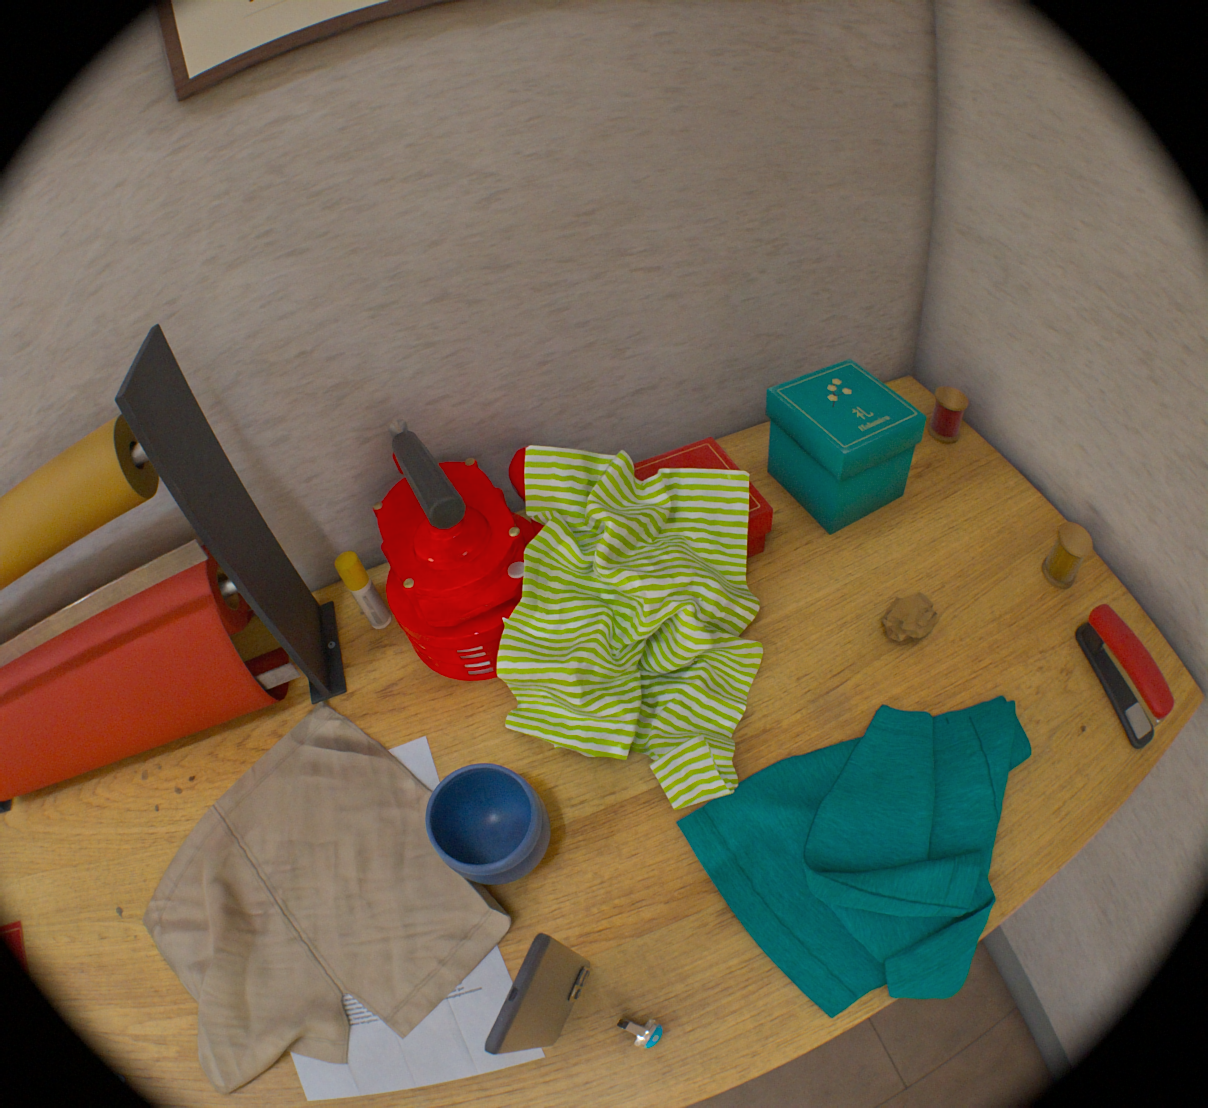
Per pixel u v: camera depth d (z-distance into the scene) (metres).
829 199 0.570
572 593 0.545
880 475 0.601
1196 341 0.333
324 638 0.623
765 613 0.580
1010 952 0.865
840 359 0.737
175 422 0.394
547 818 0.431
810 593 0.587
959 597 0.555
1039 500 0.617
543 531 0.517
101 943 0.394
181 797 0.513
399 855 0.465
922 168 0.568
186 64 0.269
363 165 0.408
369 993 0.385
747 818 0.450
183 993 0.372
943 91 0.485
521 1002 0.256
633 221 0.528
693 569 0.509
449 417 0.604
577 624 0.527
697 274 0.590
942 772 0.427
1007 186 0.485
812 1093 0.838
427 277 0.499
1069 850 0.369
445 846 0.435
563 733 0.510
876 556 0.603
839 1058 0.881
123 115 0.279
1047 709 0.458
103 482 0.359
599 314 0.586
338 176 0.406
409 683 0.580
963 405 0.657
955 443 0.695
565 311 0.571
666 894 0.427
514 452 0.662
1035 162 0.428
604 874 0.444
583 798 0.488
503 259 0.513
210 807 0.503
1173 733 0.397
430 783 0.510
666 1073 0.330
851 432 0.563
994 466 0.662
